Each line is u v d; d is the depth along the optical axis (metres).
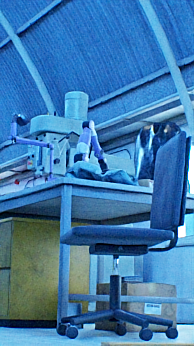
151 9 6.739
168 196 3.182
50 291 4.333
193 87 6.825
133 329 3.941
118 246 3.144
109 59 7.799
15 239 4.267
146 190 3.847
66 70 8.524
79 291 4.431
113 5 7.321
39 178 10.761
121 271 6.191
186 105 6.801
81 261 4.468
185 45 6.790
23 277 4.258
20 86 9.535
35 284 4.290
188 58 6.691
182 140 3.149
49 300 4.321
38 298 4.287
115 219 4.957
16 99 9.765
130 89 7.654
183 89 6.795
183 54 6.856
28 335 3.201
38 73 8.830
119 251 3.143
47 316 4.299
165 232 3.043
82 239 3.052
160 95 7.284
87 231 2.984
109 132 8.625
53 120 6.143
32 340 2.743
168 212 3.157
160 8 6.832
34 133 6.235
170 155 3.237
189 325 6.100
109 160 6.436
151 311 3.996
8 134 10.378
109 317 3.129
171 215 3.113
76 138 6.382
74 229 2.988
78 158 4.189
